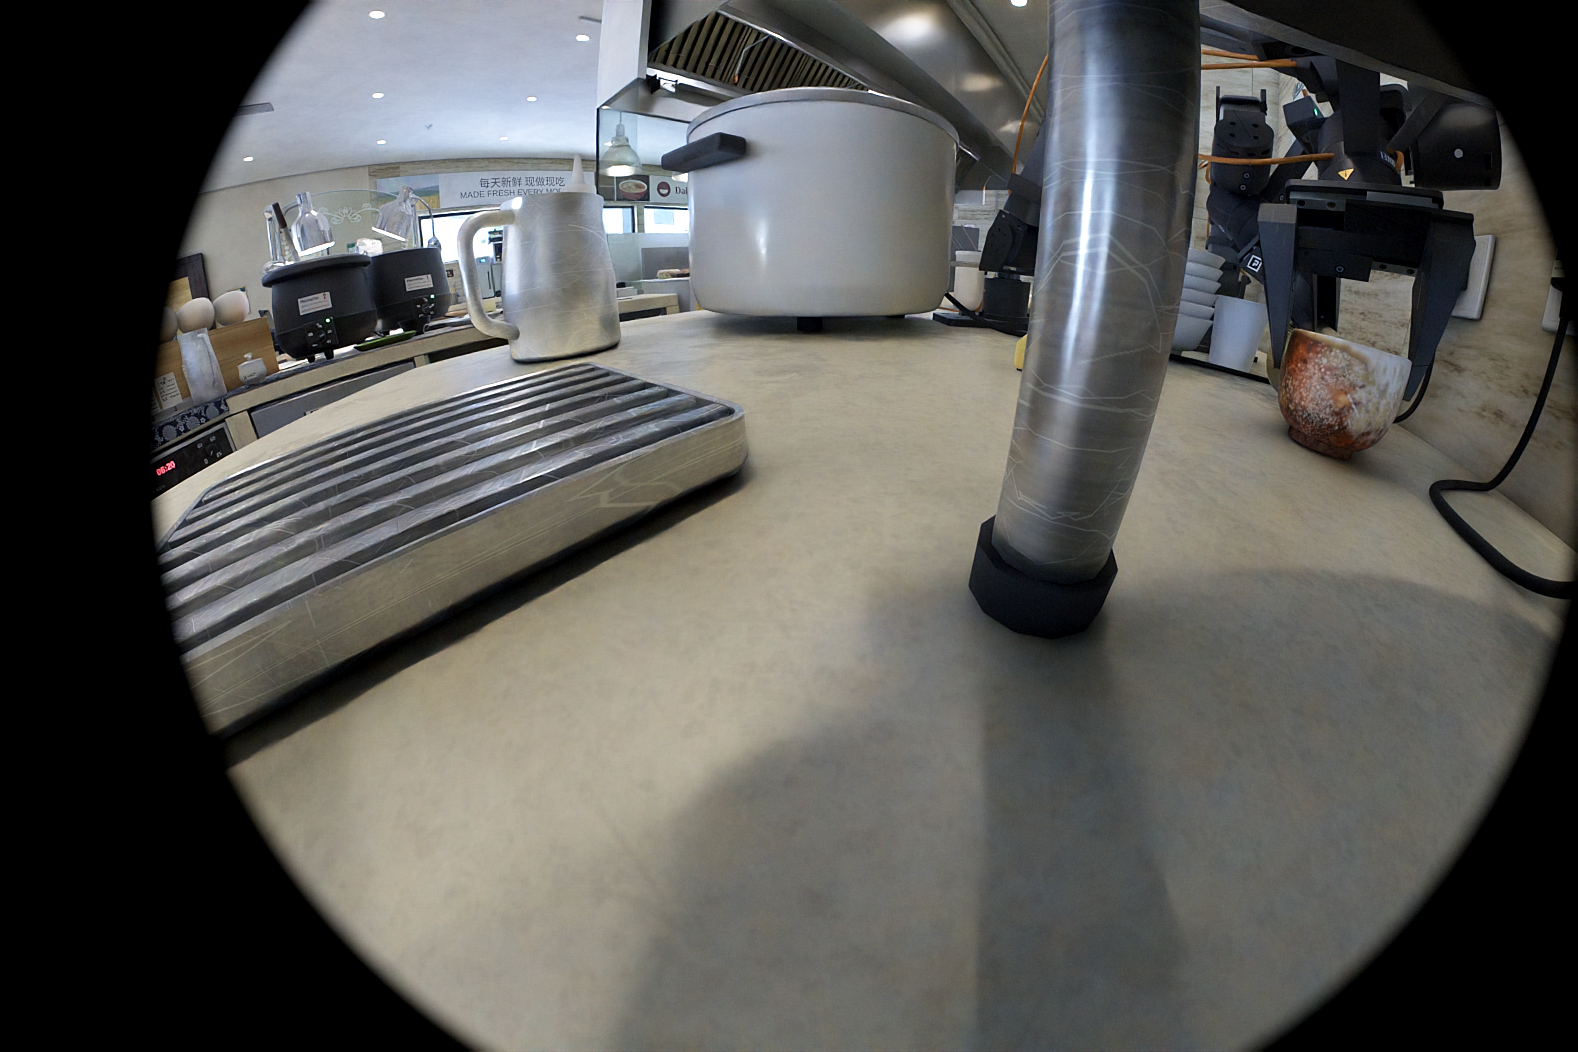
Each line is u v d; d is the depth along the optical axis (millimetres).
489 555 71
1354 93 109
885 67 2485
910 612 85
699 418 127
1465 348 180
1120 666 69
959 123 3601
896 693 66
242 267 1551
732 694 64
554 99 2704
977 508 123
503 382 168
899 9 1367
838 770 53
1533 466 100
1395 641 58
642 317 1653
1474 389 169
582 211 287
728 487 129
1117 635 76
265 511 53
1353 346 144
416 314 979
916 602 87
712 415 131
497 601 74
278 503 58
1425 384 229
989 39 2017
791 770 52
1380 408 140
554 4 1303
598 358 312
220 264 1310
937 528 113
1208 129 800
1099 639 76
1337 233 159
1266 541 104
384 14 819
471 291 238
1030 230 466
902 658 73
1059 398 63
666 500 111
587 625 73
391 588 52
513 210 253
